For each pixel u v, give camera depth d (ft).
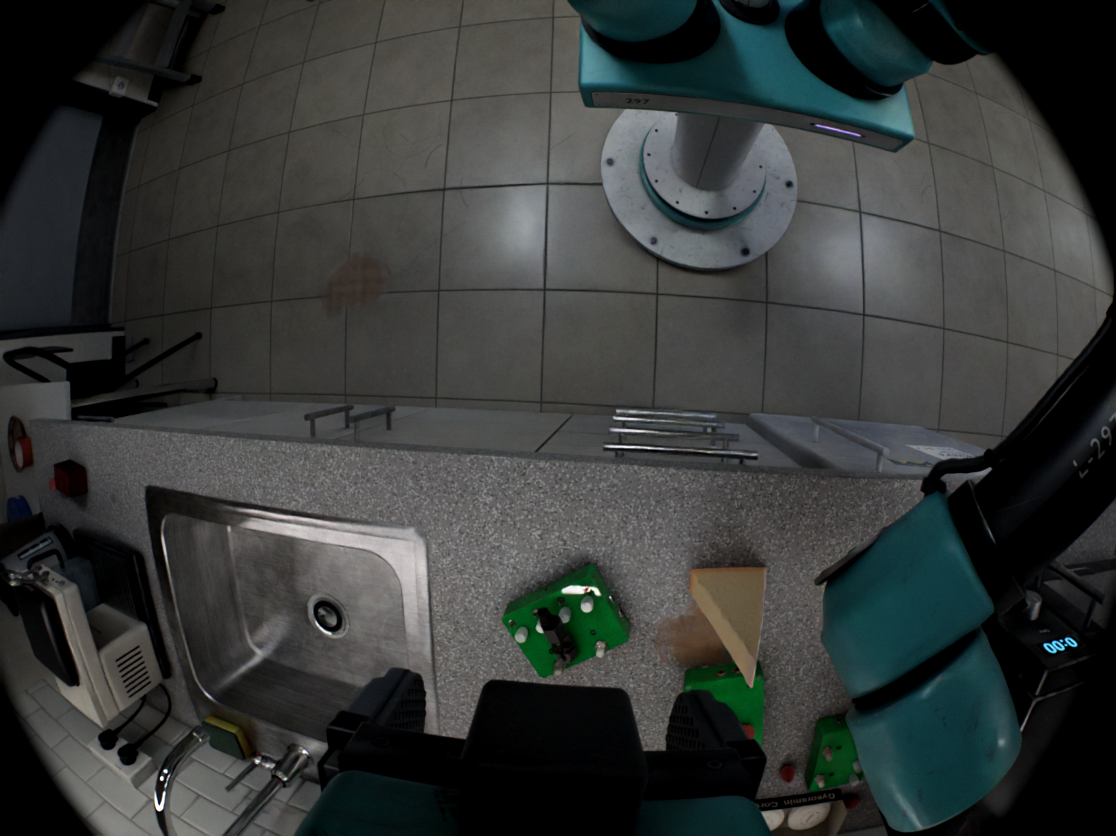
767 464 2.664
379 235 4.953
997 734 0.447
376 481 2.110
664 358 4.715
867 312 4.310
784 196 4.142
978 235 3.894
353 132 4.819
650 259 4.593
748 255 4.290
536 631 1.970
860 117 1.755
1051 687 0.924
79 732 2.137
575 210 4.626
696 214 4.032
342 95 4.766
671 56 1.817
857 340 4.372
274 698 2.721
